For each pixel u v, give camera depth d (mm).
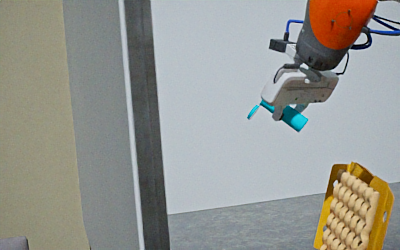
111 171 1321
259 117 2453
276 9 2420
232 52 2401
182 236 2168
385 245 1948
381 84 2550
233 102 2424
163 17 2330
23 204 2443
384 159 2591
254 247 2020
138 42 1024
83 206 2239
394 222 2144
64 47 2412
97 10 1277
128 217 1146
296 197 2517
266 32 2422
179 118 2385
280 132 2478
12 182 2425
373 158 2579
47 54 2401
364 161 2572
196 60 2375
